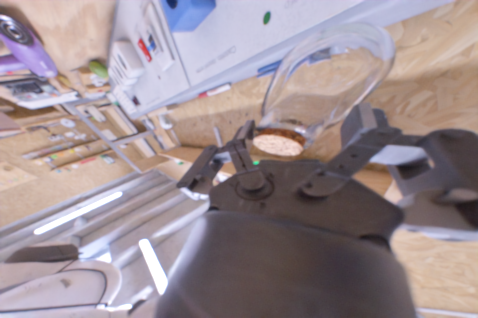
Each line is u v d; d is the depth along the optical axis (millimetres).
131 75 410
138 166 1686
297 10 142
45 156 2532
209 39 220
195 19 198
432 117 235
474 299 415
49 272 264
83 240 2027
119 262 1401
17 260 256
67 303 174
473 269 359
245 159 78
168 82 369
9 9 251
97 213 2558
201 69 270
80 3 278
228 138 648
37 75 448
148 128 1290
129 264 1486
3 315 113
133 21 298
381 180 314
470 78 192
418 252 426
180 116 798
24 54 289
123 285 1305
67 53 422
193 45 246
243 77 337
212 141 761
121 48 347
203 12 188
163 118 664
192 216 1753
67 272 201
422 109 236
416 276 496
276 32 164
